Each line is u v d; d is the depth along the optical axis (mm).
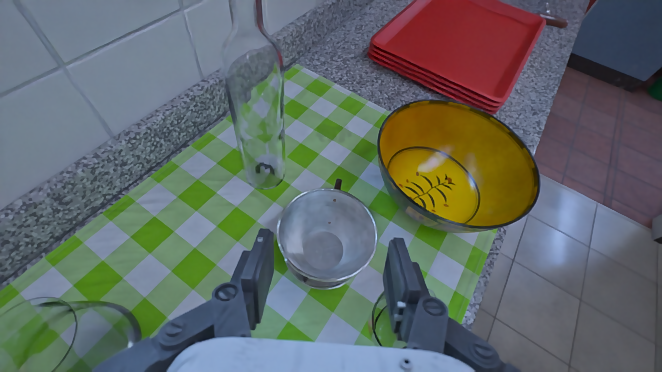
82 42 314
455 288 396
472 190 453
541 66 699
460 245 430
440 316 121
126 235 395
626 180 1753
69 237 388
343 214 396
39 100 309
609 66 2209
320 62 633
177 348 111
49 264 367
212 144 489
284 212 361
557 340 1236
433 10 728
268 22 533
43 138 330
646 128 2026
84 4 298
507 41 681
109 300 351
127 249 385
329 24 666
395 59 594
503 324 1252
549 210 1588
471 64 619
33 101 305
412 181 465
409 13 692
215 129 507
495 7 752
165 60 404
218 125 512
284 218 361
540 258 1431
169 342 110
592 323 1287
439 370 94
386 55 599
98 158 374
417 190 457
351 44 679
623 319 1308
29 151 325
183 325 117
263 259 143
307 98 568
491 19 730
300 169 478
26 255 359
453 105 446
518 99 625
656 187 1745
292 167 478
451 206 445
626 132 1986
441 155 481
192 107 457
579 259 1447
